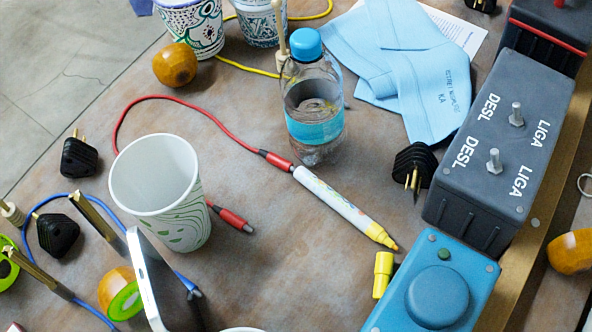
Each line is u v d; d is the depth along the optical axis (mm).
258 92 583
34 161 1609
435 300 338
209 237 486
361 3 659
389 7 636
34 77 1848
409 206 489
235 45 631
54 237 458
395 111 550
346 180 510
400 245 467
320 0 669
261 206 501
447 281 344
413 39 603
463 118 510
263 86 588
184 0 603
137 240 308
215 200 509
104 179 533
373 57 586
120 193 412
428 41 596
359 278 452
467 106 528
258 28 591
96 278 468
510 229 397
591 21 462
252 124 558
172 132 561
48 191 530
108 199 518
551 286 427
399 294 359
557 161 468
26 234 500
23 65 1899
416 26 613
